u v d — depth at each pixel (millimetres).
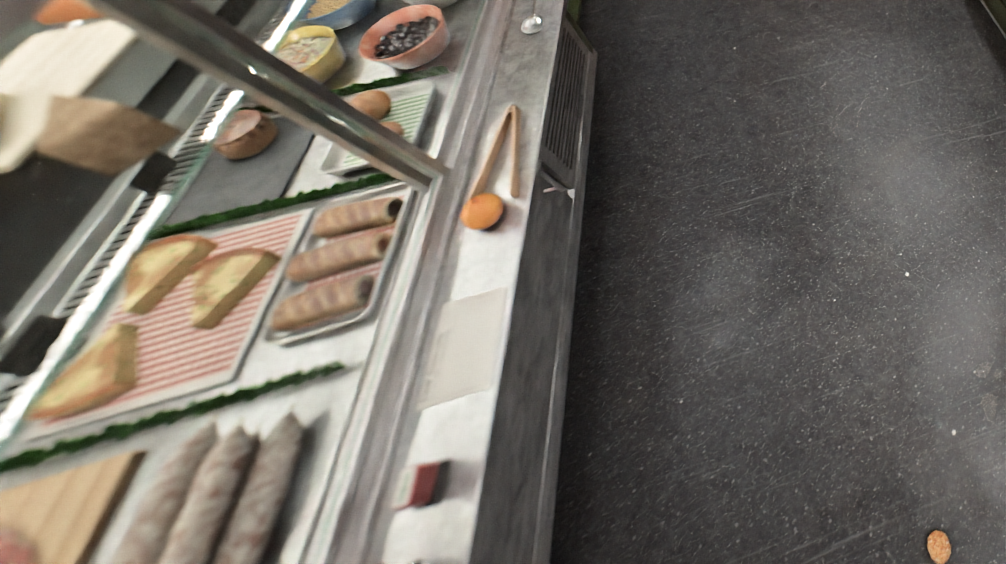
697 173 1622
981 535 1041
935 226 1481
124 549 562
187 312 798
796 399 1208
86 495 645
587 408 1209
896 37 1999
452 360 769
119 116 575
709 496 1095
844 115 1756
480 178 954
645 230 1500
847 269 1407
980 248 1434
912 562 1018
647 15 2130
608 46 2015
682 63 1942
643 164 1650
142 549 565
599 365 1268
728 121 1754
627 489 1107
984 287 1364
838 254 1435
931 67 1890
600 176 1626
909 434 1156
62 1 748
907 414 1182
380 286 814
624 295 1379
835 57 1938
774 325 1317
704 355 1276
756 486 1104
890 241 1456
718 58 1953
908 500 1081
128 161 591
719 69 1915
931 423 1169
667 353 1282
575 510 1087
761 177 1605
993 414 1177
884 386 1220
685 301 1364
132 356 751
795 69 1904
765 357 1269
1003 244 1440
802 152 1662
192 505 589
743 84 1863
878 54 1941
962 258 1417
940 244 1445
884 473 1112
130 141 587
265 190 942
